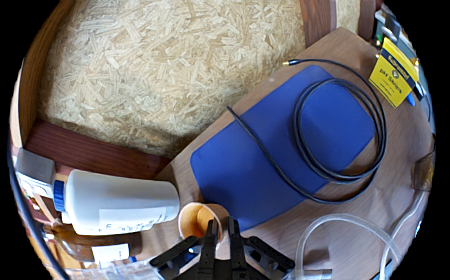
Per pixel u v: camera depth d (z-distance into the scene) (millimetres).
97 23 68
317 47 168
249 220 165
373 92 101
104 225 106
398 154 63
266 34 217
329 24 138
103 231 147
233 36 200
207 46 199
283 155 166
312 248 111
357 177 102
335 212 112
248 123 203
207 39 187
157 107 253
